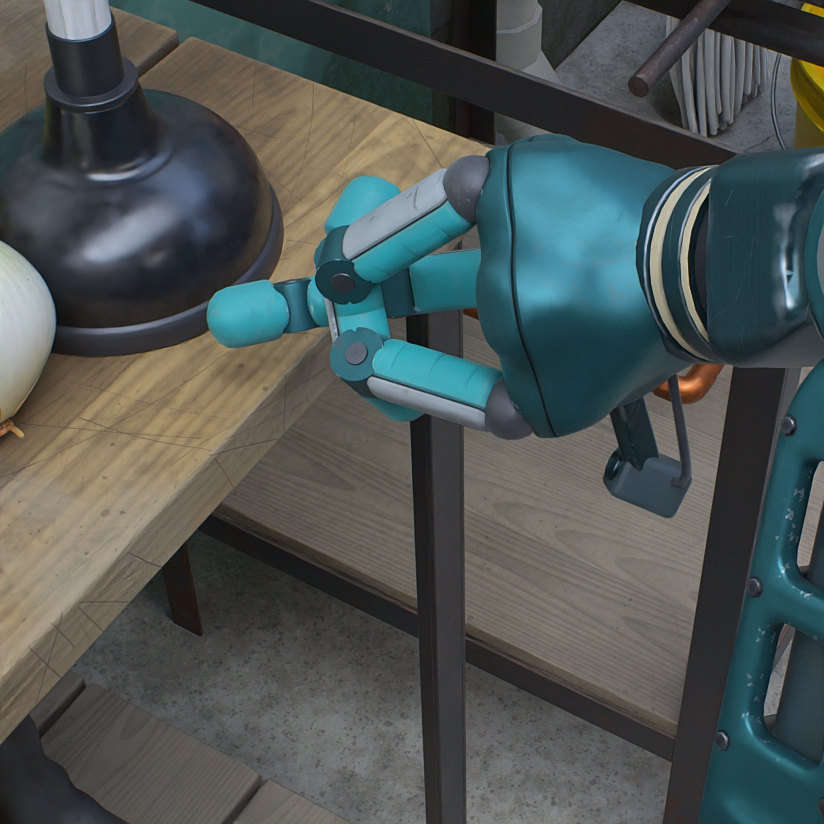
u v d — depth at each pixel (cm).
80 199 63.3
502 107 91.9
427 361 54.4
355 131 74.3
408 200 53.1
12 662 55.6
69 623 57.5
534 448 139.6
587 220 51.0
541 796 141.2
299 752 143.6
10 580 57.7
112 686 147.6
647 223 51.0
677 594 129.9
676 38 88.2
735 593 108.6
